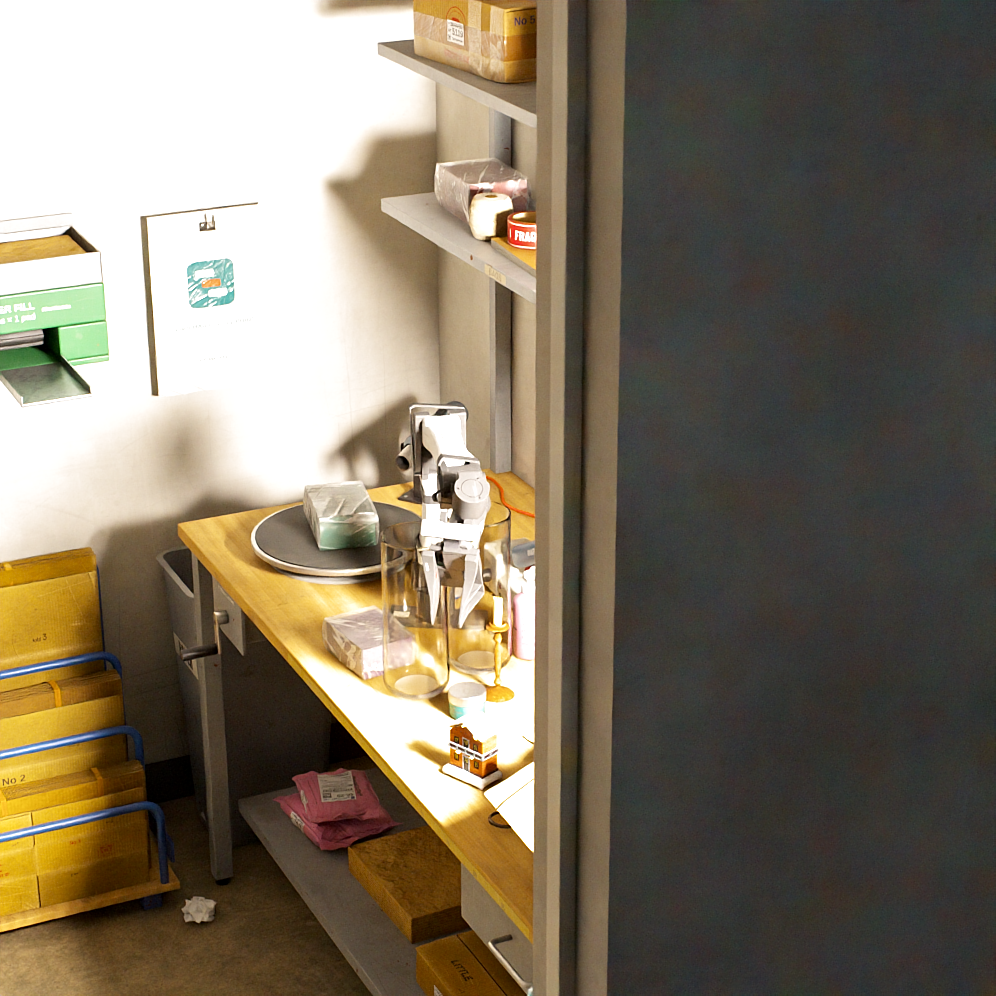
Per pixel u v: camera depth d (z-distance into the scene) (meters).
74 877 4.784
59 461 4.879
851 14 1.661
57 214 4.673
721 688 1.837
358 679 4.006
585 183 1.682
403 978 4.308
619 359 1.681
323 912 4.520
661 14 1.593
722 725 1.852
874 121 1.703
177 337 4.845
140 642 5.121
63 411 4.842
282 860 4.703
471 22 4.143
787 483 1.791
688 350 1.705
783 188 1.690
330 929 4.479
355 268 5.019
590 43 1.636
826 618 1.859
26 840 4.703
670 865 1.882
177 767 5.280
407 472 5.264
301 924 4.819
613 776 1.821
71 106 4.613
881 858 1.985
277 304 4.968
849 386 1.783
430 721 3.860
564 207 1.684
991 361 1.837
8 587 4.766
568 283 1.706
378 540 4.462
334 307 5.031
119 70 4.629
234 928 4.806
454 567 3.661
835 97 1.681
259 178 4.845
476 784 3.643
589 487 1.764
